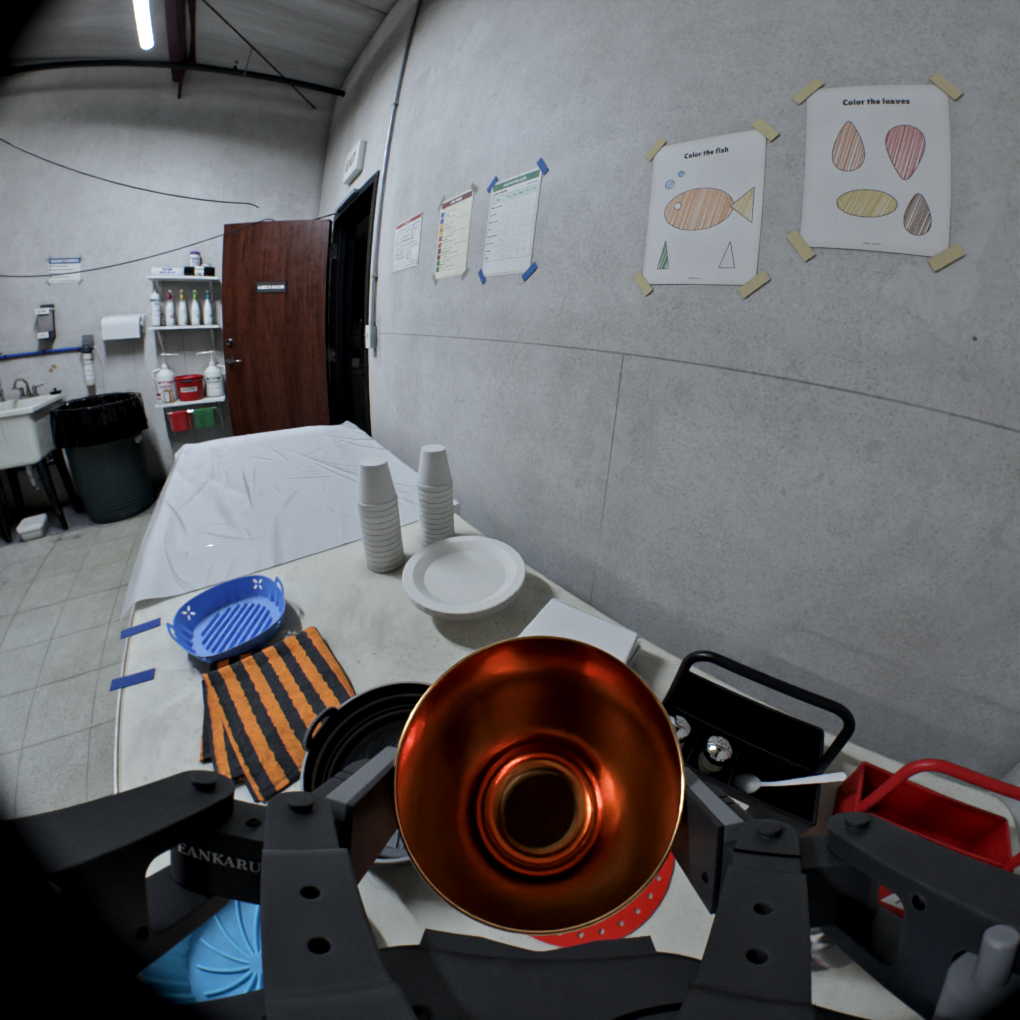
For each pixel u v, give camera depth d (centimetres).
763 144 43.4
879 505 42.4
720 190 49.5
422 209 110.1
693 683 41.5
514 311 84.9
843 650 46.9
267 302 188.1
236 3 79.3
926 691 37.7
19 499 76.5
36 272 74.3
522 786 13.1
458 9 85.3
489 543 67.6
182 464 82.5
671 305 59.0
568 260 71.7
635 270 62.2
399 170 121.0
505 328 88.0
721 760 28.5
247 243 171.6
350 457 117.0
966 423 33.6
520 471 92.4
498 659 10.2
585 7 55.6
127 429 126.2
